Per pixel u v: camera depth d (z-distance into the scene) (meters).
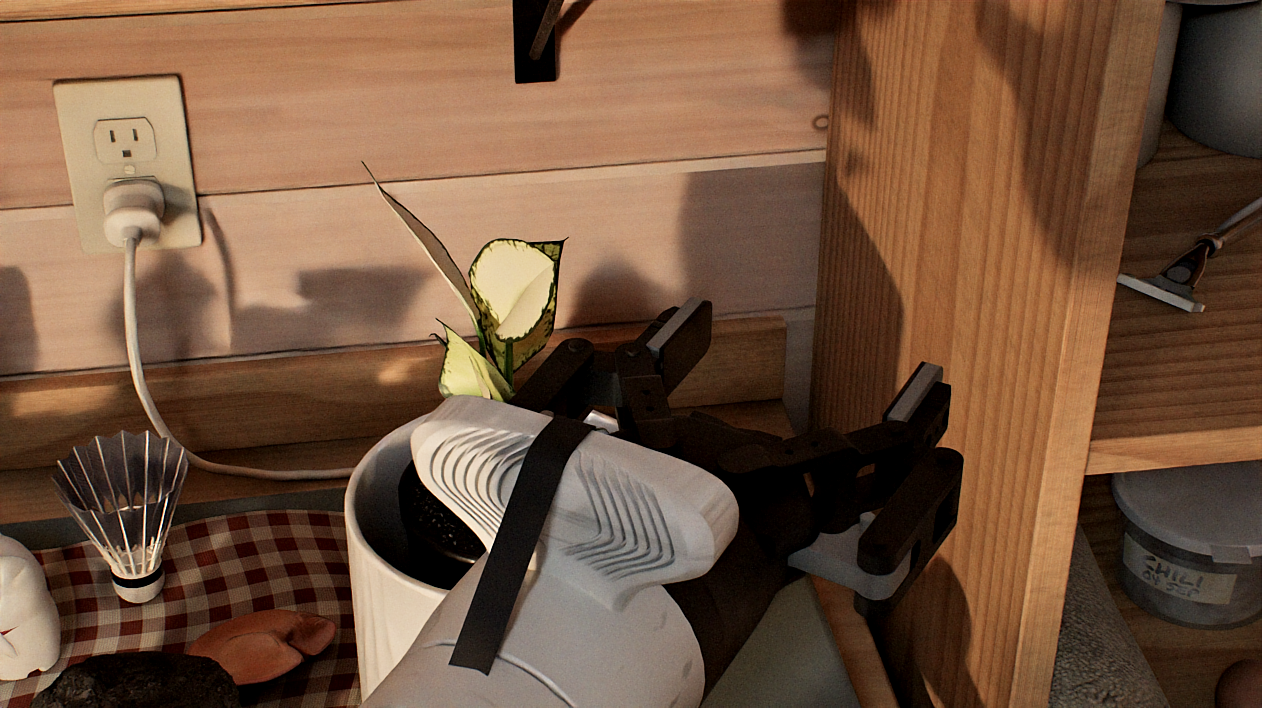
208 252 1.258
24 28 1.162
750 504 0.617
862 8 1.168
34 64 1.172
